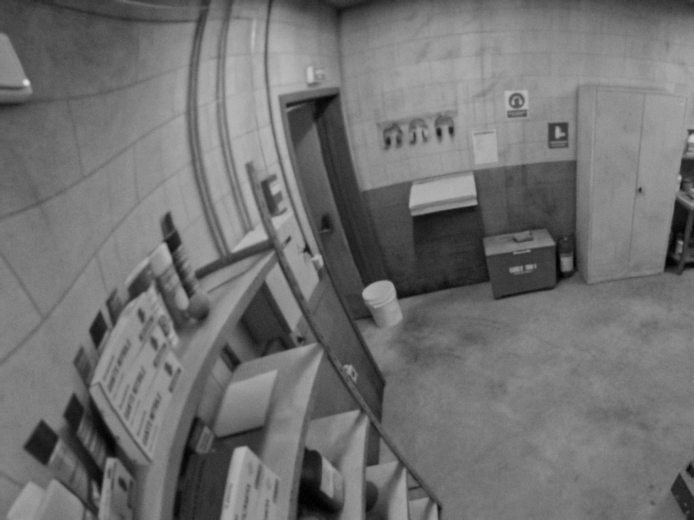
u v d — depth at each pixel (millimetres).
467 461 1993
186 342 372
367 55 1735
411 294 3259
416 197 2447
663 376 2631
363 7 1432
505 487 1889
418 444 2044
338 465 937
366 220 2474
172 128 277
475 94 2314
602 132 2547
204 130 477
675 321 3157
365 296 2752
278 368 791
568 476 1975
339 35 1500
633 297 3413
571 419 2294
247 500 405
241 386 704
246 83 647
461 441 2097
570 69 2436
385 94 2014
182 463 408
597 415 2330
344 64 1691
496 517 1743
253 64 638
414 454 1985
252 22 449
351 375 1715
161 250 294
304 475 700
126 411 130
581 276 3667
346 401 1669
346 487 886
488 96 2365
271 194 1008
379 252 2811
